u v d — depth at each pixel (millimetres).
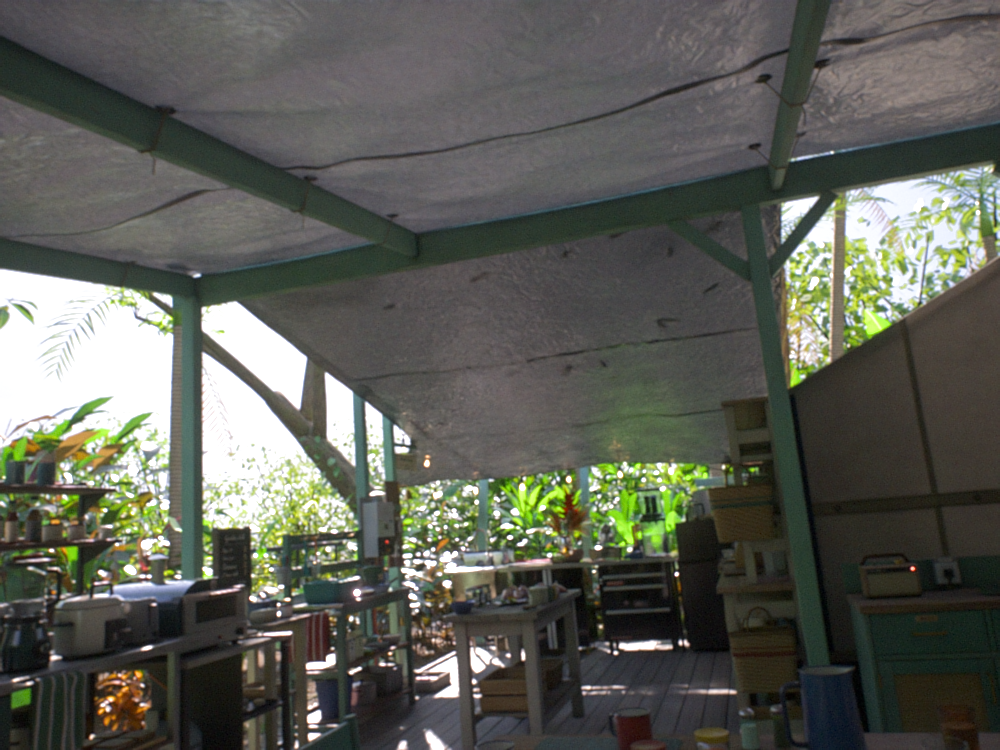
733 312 5281
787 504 3622
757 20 2266
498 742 1704
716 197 3968
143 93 2259
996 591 3006
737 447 3893
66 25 1828
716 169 3884
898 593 3179
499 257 4664
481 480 9323
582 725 4914
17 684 2645
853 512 3728
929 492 3642
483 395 6542
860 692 3591
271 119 2515
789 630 3667
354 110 2421
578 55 2212
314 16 1815
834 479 3773
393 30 1954
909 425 3717
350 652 5200
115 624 3117
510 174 3326
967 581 3315
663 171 3641
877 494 3704
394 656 6185
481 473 8697
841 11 2291
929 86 2989
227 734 3786
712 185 3985
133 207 3160
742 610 3762
